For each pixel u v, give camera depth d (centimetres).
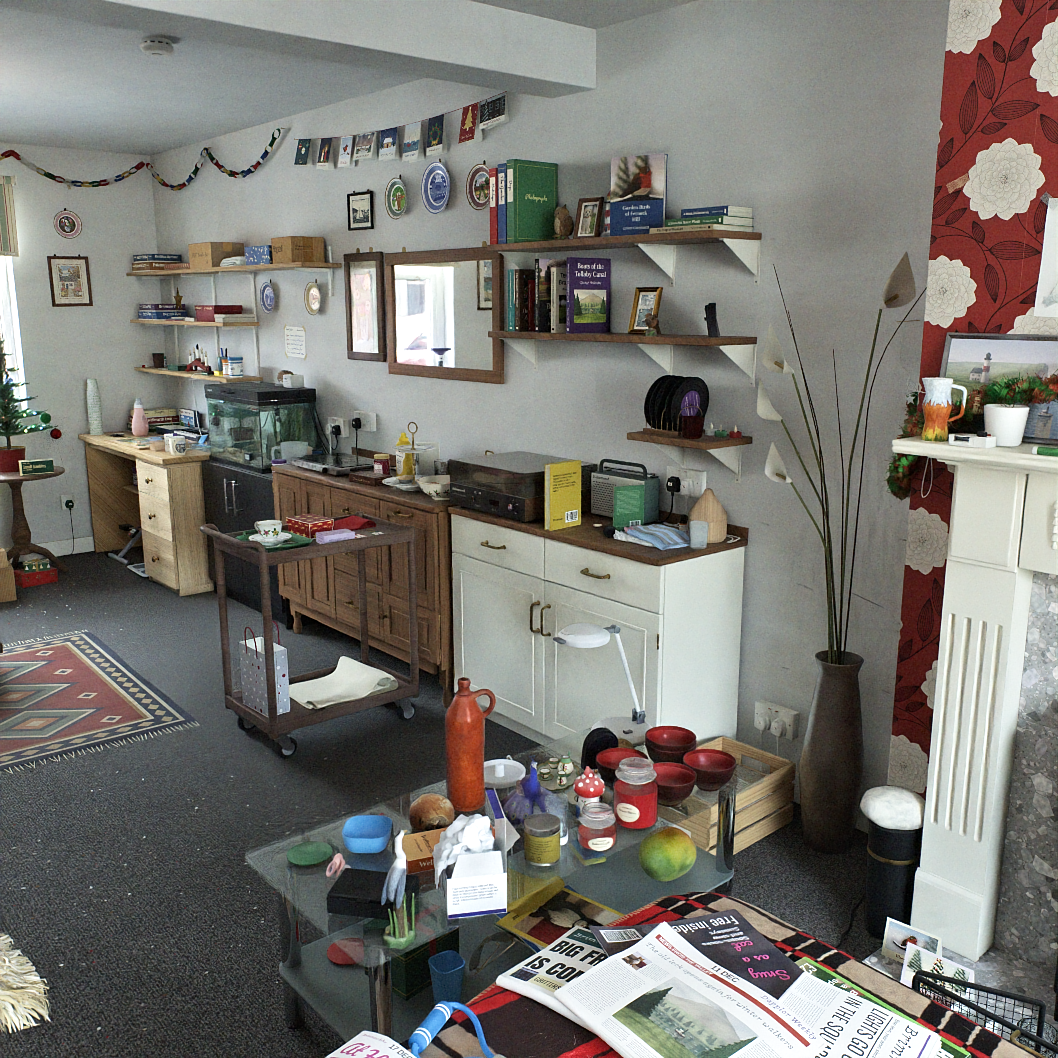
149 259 606.6
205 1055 214.3
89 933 255.8
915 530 244.2
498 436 411.7
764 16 292.6
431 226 425.8
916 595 246.4
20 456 577.9
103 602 538.3
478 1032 150.1
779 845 296.9
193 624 501.3
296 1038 219.2
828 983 161.2
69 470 633.6
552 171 361.1
